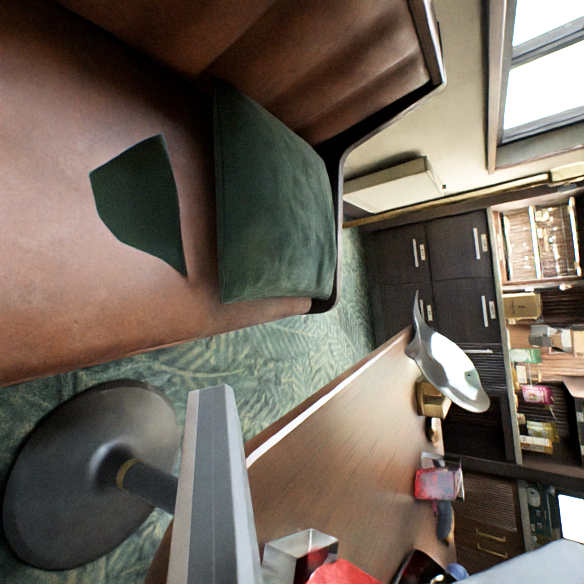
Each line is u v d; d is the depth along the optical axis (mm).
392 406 357
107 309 381
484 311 2014
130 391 814
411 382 443
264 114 530
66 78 365
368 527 265
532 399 2167
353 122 704
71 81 369
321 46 473
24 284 315
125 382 812
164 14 378
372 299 2544
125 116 424
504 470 2003
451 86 880
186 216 504
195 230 518
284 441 178
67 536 667
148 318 427
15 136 320
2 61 317
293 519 178
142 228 431
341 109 652
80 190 370
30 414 651
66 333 342
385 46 504
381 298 2443
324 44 471
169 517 888
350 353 2095
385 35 486
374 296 2533
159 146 468
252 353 1259
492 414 2460
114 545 749
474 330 2088
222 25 404
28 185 326
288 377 1455
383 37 488
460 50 740
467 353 2120
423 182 1471
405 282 2331
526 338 2255
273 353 1377
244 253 480
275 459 170
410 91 647
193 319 491
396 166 1386
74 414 703
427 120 1058
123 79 427
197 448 67
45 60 349
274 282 527
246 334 1240
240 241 480
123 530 765
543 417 2277
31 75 337
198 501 55
